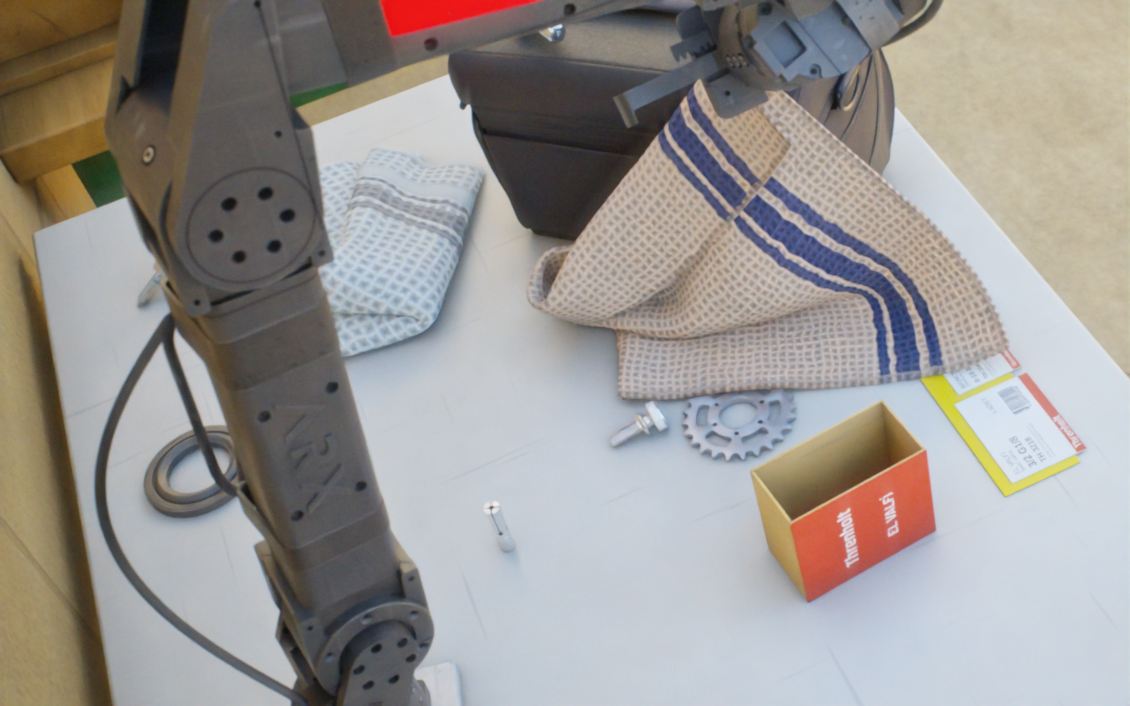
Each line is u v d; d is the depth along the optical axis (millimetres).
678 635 908
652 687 888
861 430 914
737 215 983
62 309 1175
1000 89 2592
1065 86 2574
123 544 1013
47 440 1102
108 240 1222
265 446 685
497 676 907
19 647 868
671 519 965
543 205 1112
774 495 909
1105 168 2431
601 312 1046
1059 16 2699
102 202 1420
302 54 595
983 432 973
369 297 1076
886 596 906
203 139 573
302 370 674
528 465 1010
